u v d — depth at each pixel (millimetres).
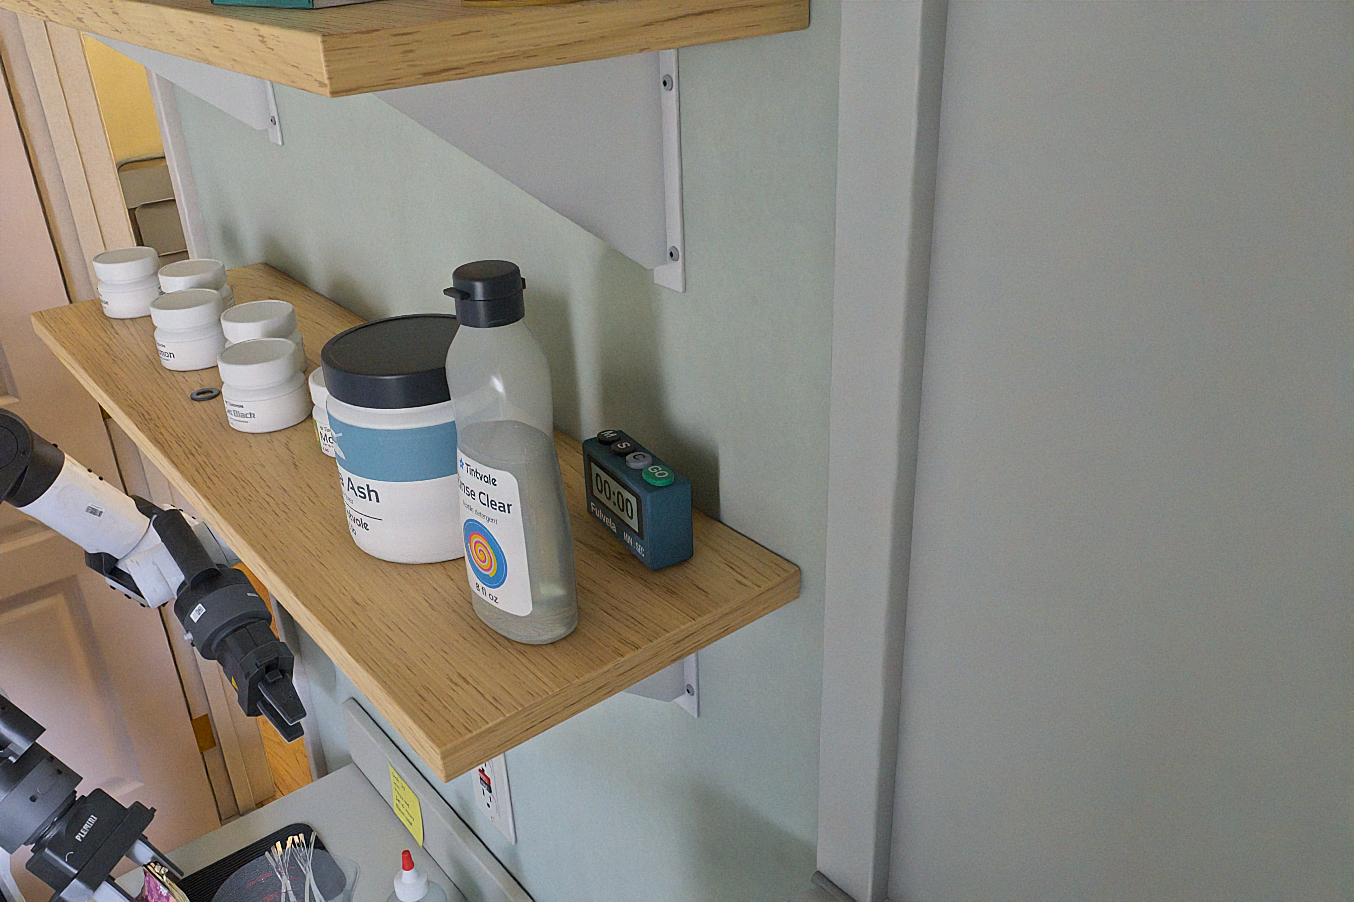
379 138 820
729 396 590
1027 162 402
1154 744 438
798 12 461
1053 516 442
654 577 583
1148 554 413
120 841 1116
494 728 487
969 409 458
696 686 706
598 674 517
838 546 527
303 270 1029
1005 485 456
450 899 1184
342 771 1362
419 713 493
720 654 676
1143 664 430
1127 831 462
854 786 577
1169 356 382
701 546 608
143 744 2312
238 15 406
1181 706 423
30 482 1433
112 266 946
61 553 2082
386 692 507
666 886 835
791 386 549
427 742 479
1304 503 362
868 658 536
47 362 1959
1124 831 464
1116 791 460
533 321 727
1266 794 406
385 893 1194
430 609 564
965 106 415
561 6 396
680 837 792
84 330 945
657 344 627
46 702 2159
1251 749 405
